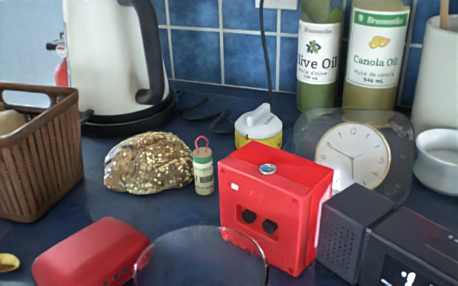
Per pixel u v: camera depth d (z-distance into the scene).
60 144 0.464
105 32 0.565
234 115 0.674
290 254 0.365
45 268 0.342
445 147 0.520
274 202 0.352
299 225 0.344
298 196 0.332
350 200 0.360
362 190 0.372
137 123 0.616
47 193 0.467
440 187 0.469
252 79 0.760
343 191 0.372
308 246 0.372
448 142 0.518
